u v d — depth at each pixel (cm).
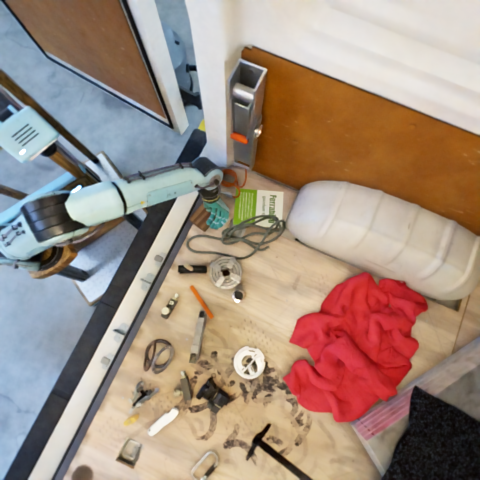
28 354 160.3
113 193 59.2
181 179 69.4
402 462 86.3
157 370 97.7
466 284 96.9
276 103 78.5
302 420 101.2
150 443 98.5
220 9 54.9
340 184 99.5
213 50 65.9
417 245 92.6
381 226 93.4
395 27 51.7
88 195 57.8
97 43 93.4
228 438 99.5
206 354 104.4
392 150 76.8
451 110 58.5
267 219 114.6
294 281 110.3
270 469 98.1
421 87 57.1
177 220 117.6
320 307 108.8
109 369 104.3
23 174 180.0
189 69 170.5
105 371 106.1
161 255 114.4
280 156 101.2
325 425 101.1
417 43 52.7
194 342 92.9
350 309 108.1
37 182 179.3
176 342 104.9
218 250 111.7
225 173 117.1
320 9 53.6
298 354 105.4
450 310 110.0
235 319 107.0
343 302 105.2
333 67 60.6
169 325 106.0
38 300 166.0
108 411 100.0
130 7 70.7
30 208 53.8
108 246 155.7
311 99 72.1
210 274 104.5
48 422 104.5
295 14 53.9
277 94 75.3
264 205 115.7
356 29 53.9
